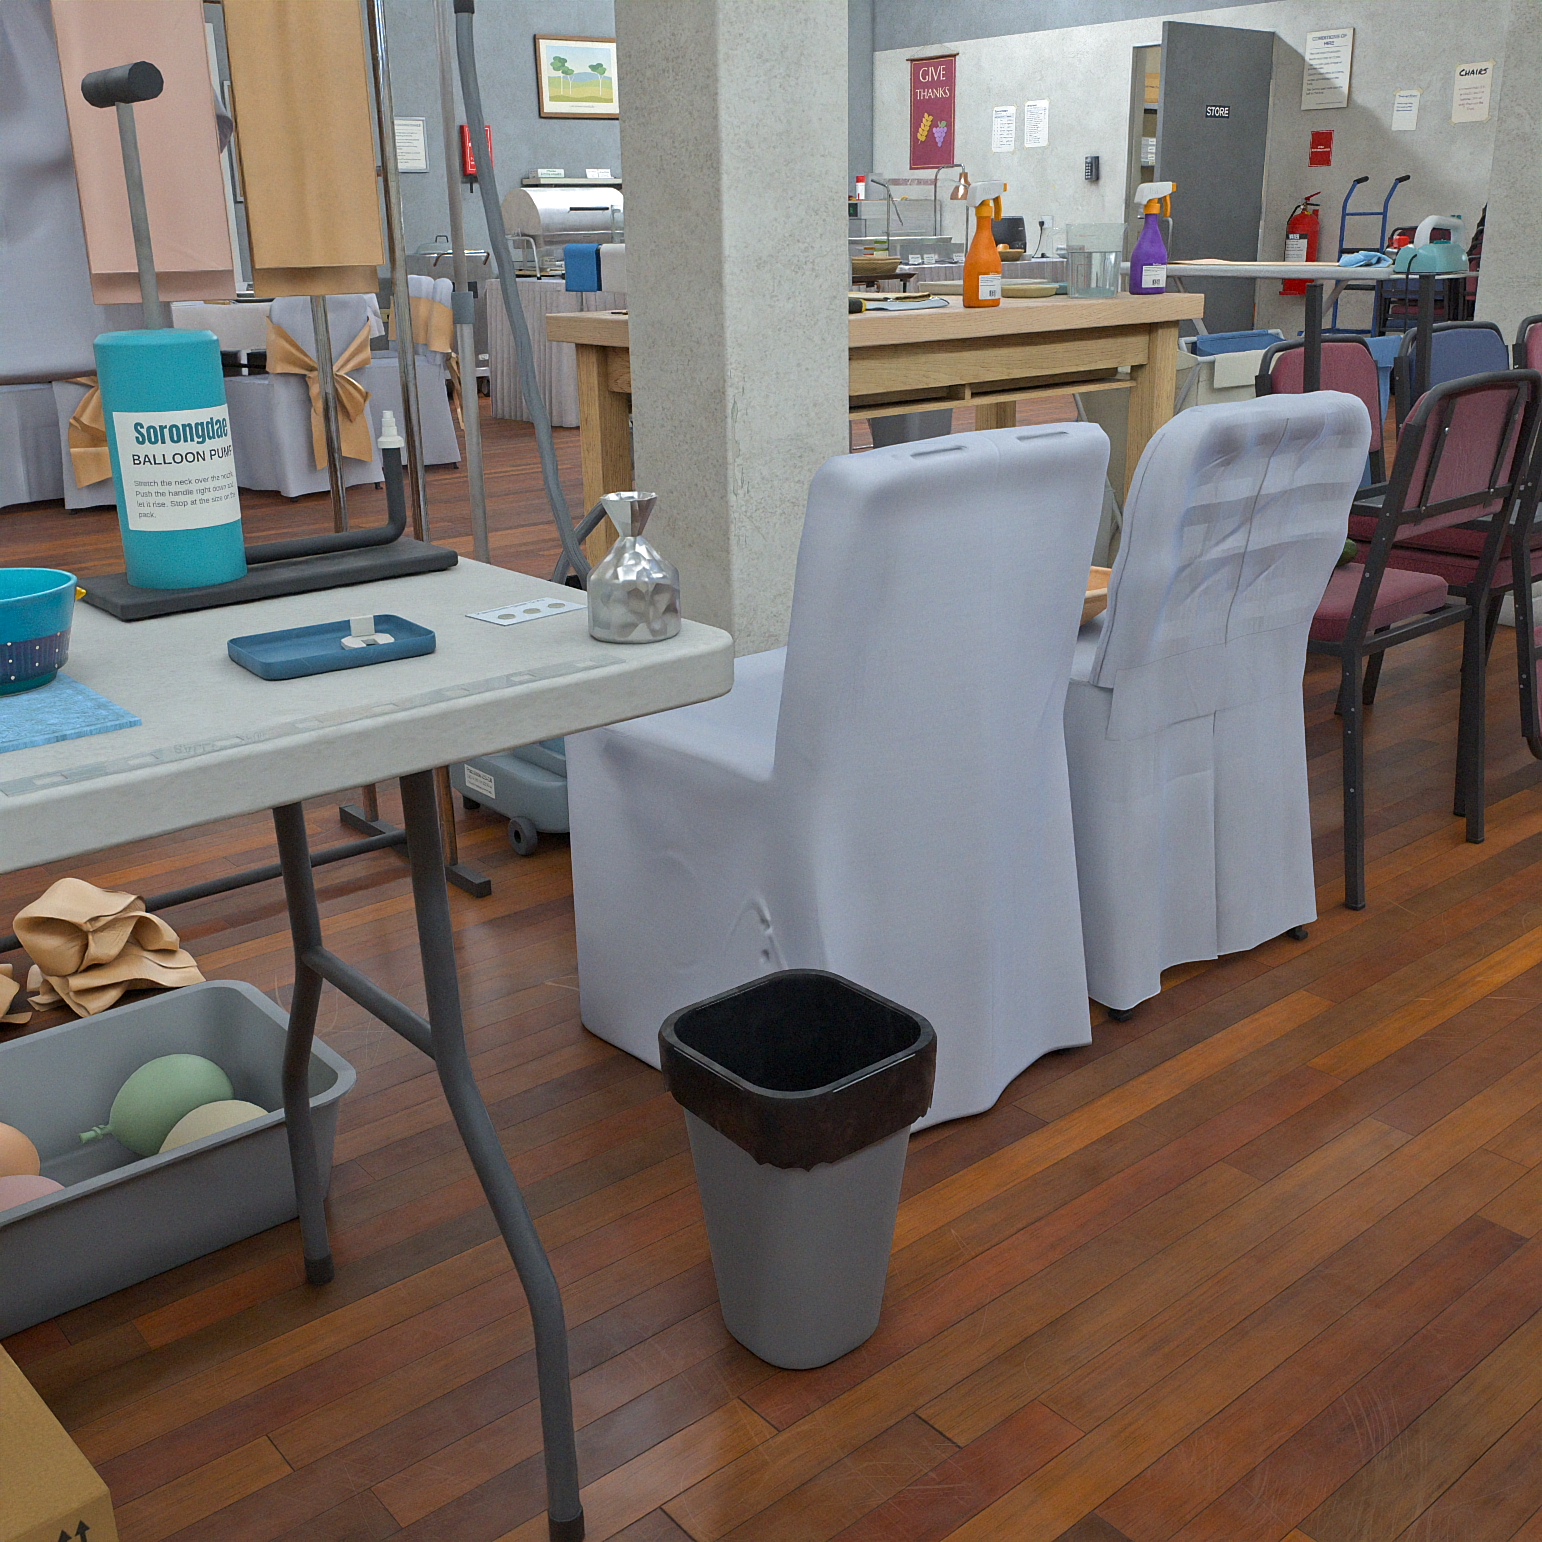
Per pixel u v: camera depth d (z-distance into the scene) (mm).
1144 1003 2206
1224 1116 1927
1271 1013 2172
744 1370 1516
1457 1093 1968
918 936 1809
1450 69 8886
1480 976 2267
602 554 3172
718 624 2442
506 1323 1586
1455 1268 1643
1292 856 2335
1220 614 2119
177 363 1219
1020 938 1957
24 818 858
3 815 850
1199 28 9154
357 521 5928
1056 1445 1416
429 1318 1596
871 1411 1461
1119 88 10524
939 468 1626
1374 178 9350
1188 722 2152
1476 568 2764
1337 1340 1542
